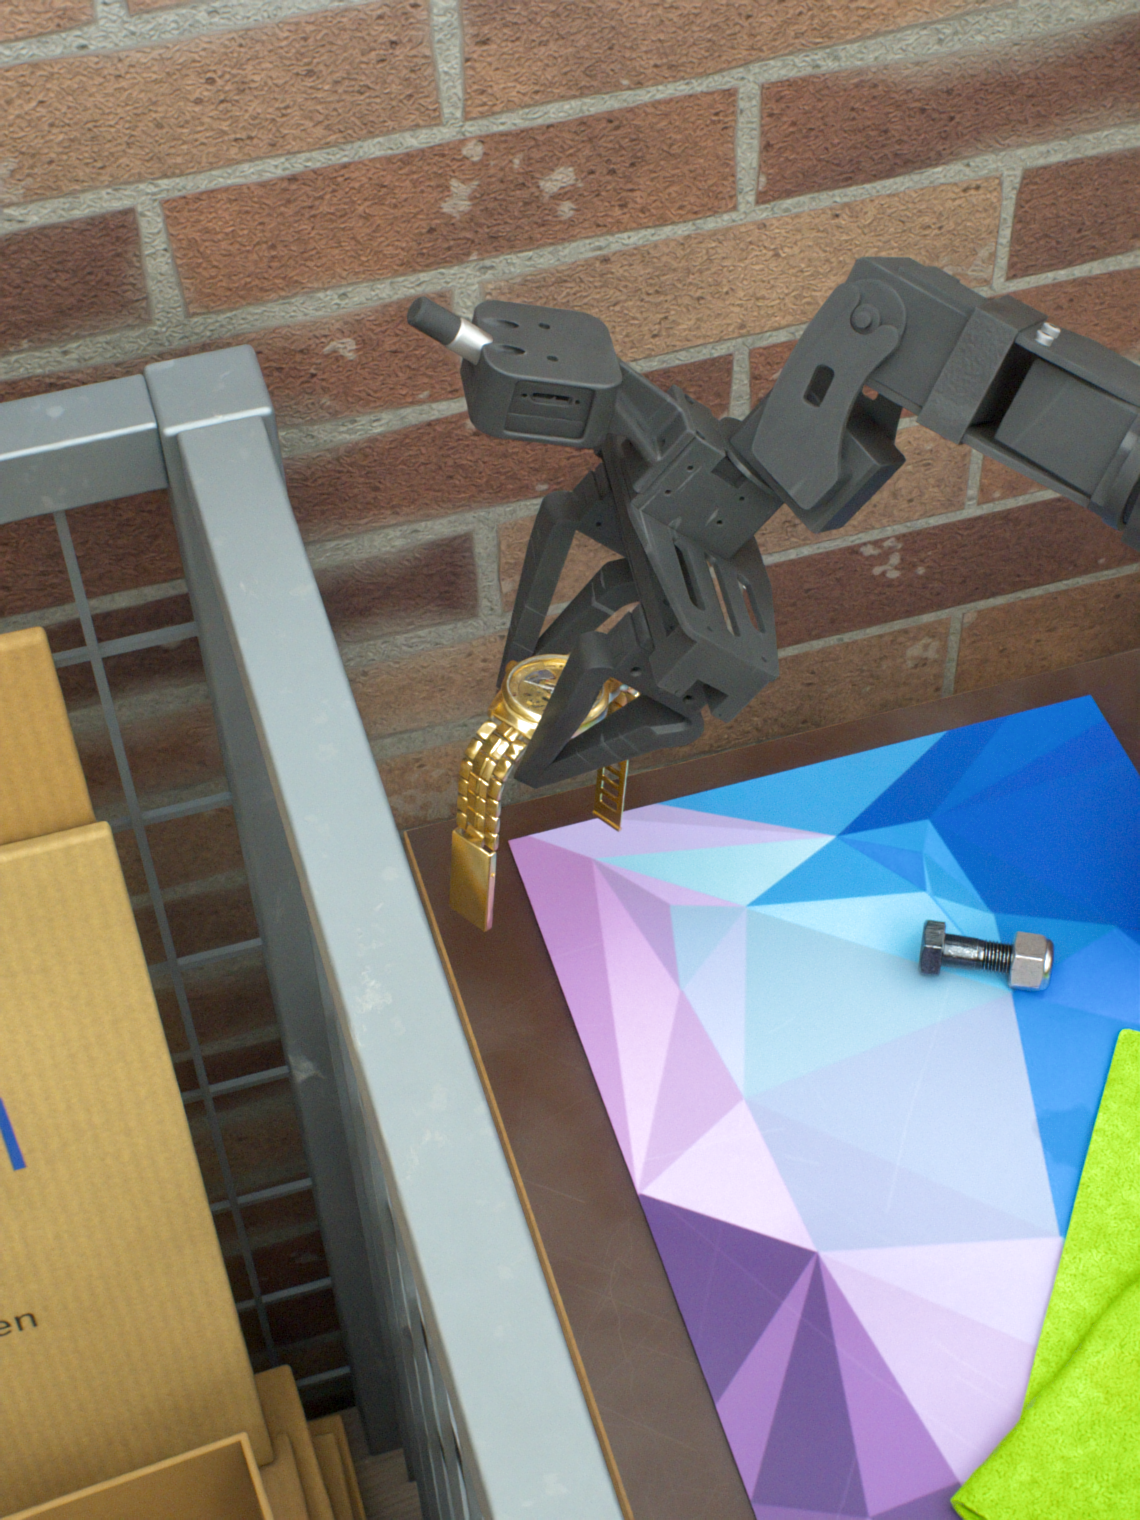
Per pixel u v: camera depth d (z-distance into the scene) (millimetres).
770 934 1023
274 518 804
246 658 762
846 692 1155
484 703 1085
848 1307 907
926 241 968
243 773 968
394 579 1014
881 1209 935
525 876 1047
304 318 904
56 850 946
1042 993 1000
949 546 1103
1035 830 1058
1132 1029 987
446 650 1054
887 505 1071
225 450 827
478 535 1010
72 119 817
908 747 1091
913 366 801
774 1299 910
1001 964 993
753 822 1064
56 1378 1137
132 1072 1030
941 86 915
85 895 964
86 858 953
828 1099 968
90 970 989
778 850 1053
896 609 1123
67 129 819
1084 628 1174
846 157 926
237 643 768
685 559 846
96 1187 1067
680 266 940
